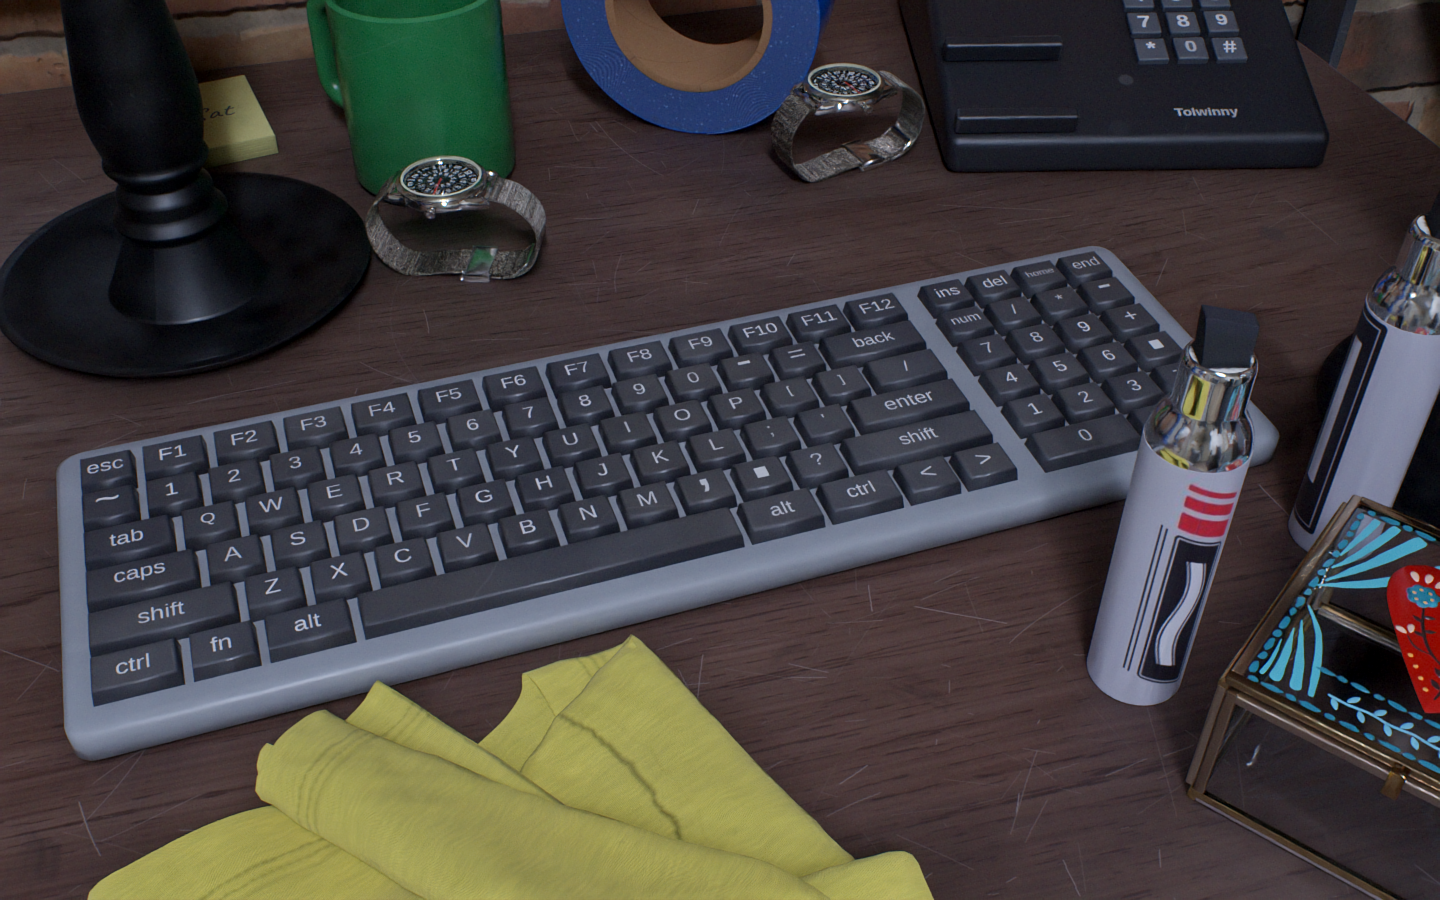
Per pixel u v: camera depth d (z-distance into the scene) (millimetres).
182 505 513
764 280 658
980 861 426
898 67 820
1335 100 787
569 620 485
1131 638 453
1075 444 539
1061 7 770
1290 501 544
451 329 630
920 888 395
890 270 663
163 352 614
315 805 419
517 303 645
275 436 540
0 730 465
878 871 394
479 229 692
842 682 478
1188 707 469
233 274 640
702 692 475
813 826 427
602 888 388
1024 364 581
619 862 398
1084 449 537
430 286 656
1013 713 468
